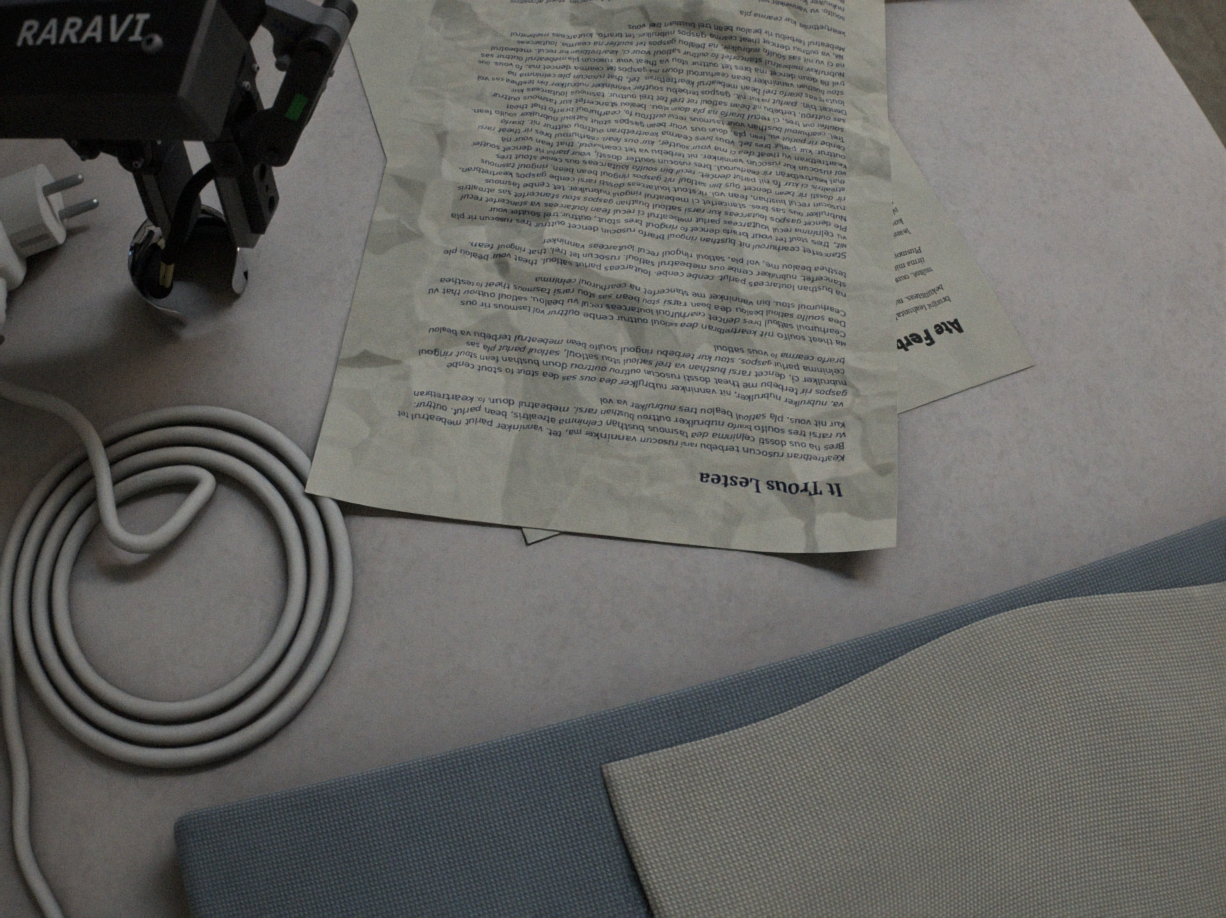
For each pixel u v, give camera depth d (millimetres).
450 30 523
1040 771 374
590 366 457
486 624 418
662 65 508
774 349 462
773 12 510
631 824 365
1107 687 385
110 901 373
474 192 487
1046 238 490
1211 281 487
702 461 443
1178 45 1758
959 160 505
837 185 494
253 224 413
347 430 442
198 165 492
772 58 509
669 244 479
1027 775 374
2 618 404
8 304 463
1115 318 476
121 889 375
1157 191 505
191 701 397
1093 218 496
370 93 508
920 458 448
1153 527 440
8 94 260
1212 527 412
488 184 488
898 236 486
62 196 485
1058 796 371
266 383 452
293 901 352
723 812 367
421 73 512
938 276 479
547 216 483
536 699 409
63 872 376
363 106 505
